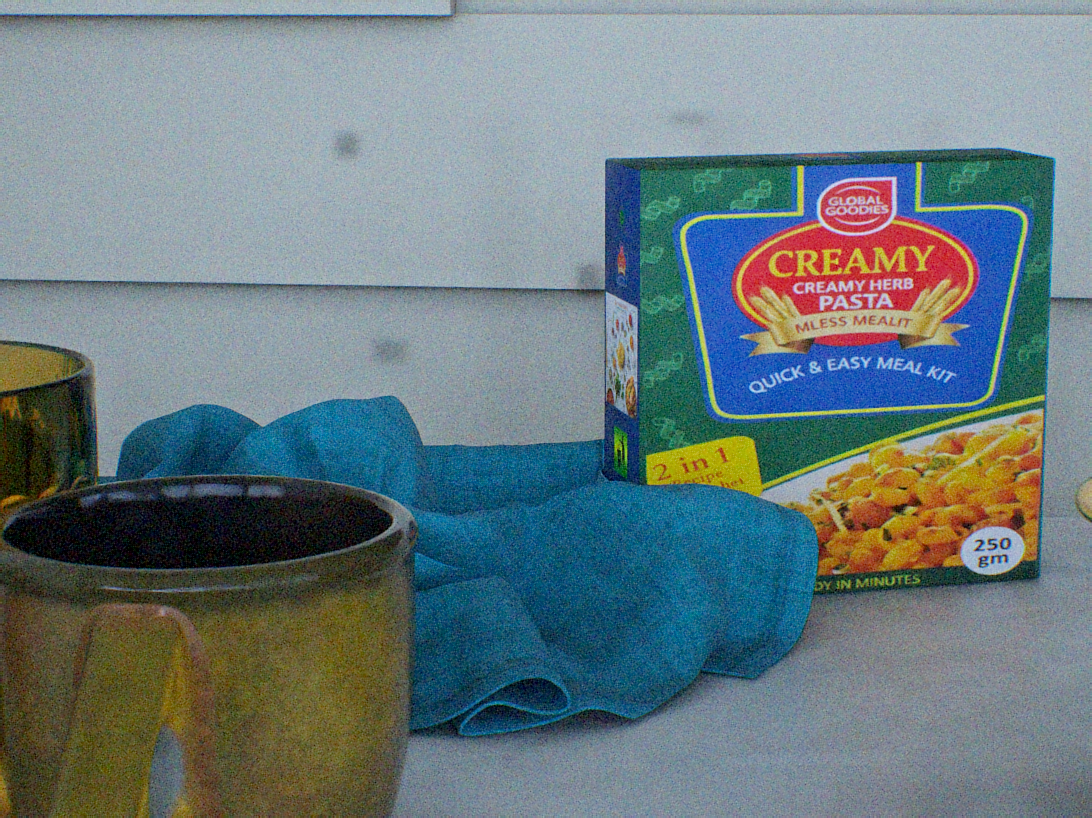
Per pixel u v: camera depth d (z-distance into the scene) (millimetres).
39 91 942
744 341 715
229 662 464
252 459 674
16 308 962
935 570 744
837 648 682
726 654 672
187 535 541
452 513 753
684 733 610
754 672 656
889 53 895
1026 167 728
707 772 582
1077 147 889
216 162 935
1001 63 890
